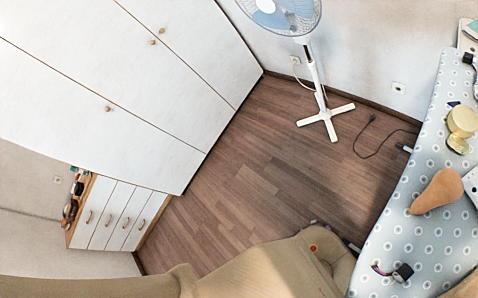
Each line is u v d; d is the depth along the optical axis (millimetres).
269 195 1380
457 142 231
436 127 291
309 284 252
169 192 1660
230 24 1285
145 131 1257
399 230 282
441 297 169
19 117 658
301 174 1305
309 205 1197
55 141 855
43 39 599
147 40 980
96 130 1015
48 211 1396
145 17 900
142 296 205
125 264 1695
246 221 1400
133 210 1640
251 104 1791
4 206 1037
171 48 1104
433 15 385
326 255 818
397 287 241
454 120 241
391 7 496
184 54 1184
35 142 768
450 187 209
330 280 347
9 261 764
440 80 302
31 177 1188
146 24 926
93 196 1303
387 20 561
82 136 966
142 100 1144
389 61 741
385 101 1018
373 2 535
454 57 284
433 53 508
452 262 194
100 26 768
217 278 249
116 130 1109
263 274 218
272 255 242
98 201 1350
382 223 307
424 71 617
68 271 1140
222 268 253
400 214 291
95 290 162
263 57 1573
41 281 121
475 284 131
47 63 666
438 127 288
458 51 278
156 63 1090
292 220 1221
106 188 1362
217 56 1358
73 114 878
